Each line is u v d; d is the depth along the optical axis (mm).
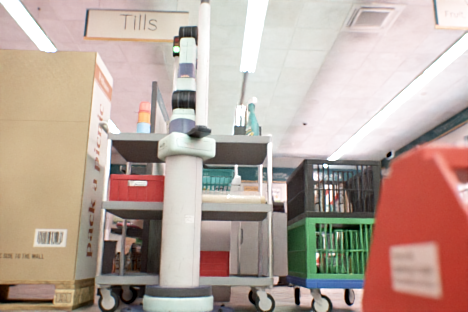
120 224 3115
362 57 6442
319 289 2068
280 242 4454
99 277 2062
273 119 9311
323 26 5607
